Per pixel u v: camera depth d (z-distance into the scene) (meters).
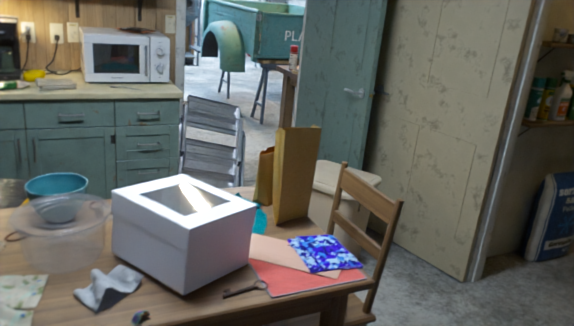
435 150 2.893
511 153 2.680
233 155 3.527
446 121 2.811
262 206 1.858
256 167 4.341
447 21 2.720
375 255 1.751
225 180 3.482
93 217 1.652
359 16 2.972
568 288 2.948
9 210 1.642
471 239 2.785
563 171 3.243
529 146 3.006
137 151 2.790
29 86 2.561
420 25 2.859
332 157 3.367
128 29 2.860
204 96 6.660
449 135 2.808
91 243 1.499
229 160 3.503
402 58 2.994
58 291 1.267
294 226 1.731
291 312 1.433
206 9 6.850
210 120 3.511
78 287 1.291
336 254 1.545
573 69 2.937
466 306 2.674
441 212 2.918
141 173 2.803
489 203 2.746
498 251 3.237
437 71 2.814
